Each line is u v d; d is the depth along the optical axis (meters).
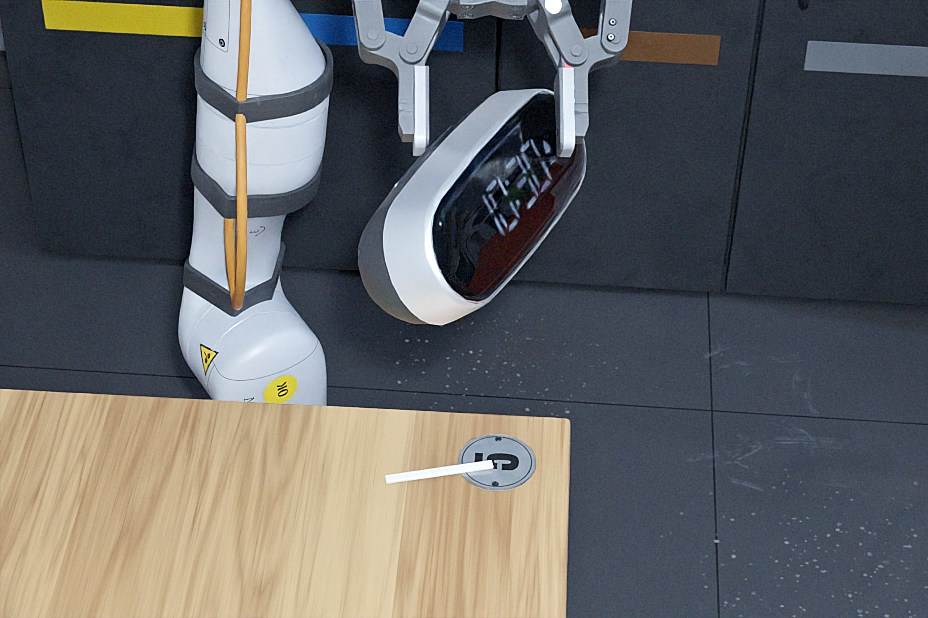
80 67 2.233
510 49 2.169
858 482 2.148
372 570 1.061
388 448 1.137
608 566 2.044
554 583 1.056
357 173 2.305
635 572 2.037
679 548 2.065
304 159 1.287
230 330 1.376
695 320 2.362
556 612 1.040
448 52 2.178
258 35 1.214
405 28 2.160
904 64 2.140
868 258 2.331
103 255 2.444
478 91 2.211
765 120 2.207
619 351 2.315
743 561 2.052
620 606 2.000
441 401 2.241
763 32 2.128
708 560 2.052
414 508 1.099
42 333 2.324
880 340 2.338
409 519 1.092
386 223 0.782
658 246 2.344
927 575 2.041
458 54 2.179
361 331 2.336
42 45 2.216
